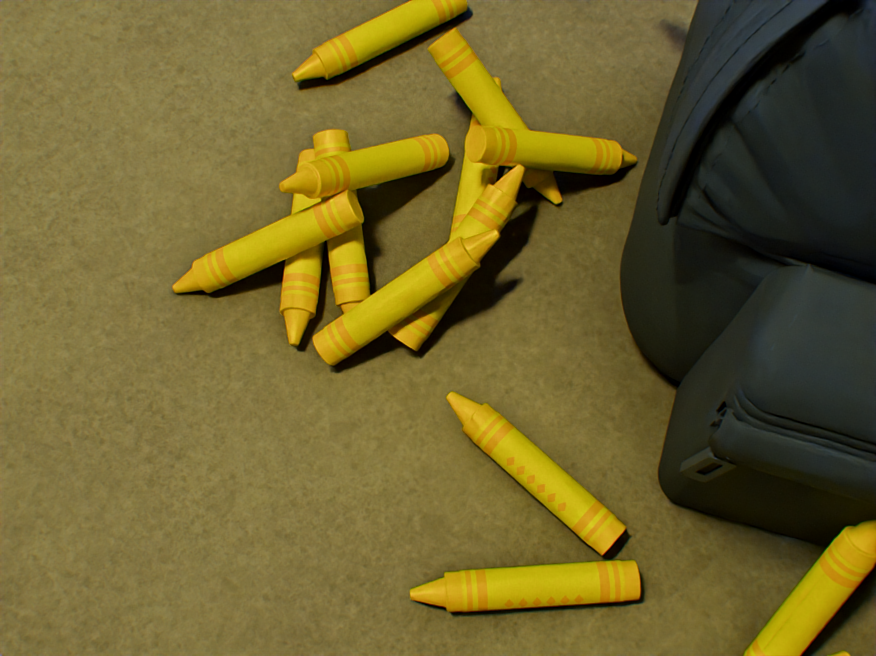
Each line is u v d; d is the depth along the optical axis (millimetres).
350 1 579
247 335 518
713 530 491
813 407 364
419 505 493
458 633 475
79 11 575
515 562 485
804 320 359
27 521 488
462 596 465
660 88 564
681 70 447
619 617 478
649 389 512
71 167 545
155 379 510
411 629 475
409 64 567
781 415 370
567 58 569
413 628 475
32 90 559
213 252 513
